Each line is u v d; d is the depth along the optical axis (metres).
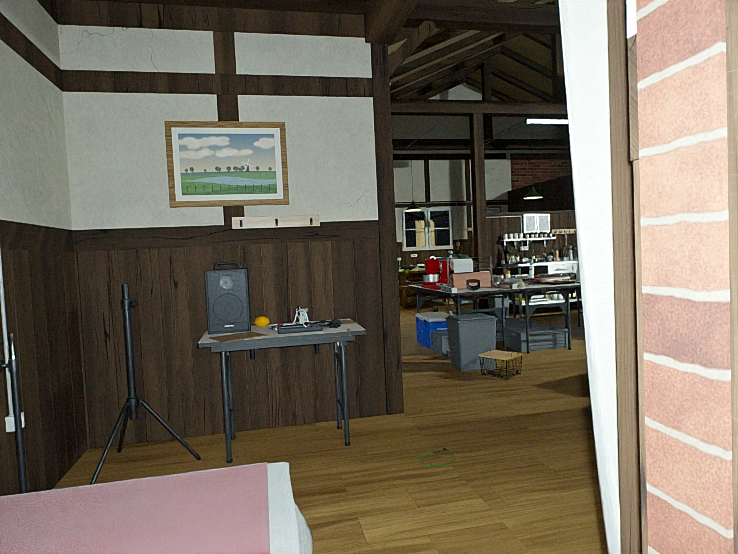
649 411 0.585
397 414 3.765
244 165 3.480
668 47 0.530
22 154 2.636
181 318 3.445
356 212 3.670
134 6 3.315
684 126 0.516
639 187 0.584
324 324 3.399
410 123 13.113
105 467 3.032
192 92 3.407
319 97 3.587
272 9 3.489
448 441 3.192
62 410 2.968
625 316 0.773
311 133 3.584
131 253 3.364
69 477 2.913
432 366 5.257
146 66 3.345
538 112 8.942
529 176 13.877
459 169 13.434
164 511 1.449
